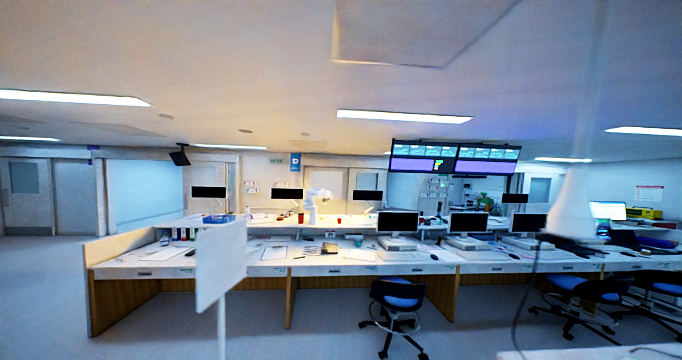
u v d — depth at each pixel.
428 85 1.105
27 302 1.797
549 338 1.535
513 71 0.948
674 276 1.549
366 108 1.478
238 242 0.808
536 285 2.270
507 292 2.178
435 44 0.775
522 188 4.394
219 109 1.584
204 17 0.676
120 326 1.542
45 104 1.575
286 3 0.614
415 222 1.990
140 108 1.610
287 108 1.522
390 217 1.967
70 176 3.707
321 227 2.058
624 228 2.384
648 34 0.699
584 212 0.511
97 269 1.385
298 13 0.650
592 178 4.348
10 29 0.757
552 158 3.830
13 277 2.218
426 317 1.738
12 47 0.866
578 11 0.615
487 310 1.857
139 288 1.770
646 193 3.622
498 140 2.424
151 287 1.900
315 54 0.859
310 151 3.781
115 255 1.574
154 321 1.604
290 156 4.015
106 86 1.225
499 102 1.308
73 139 3.150
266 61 0.920
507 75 0.984
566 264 1.725
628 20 0.643
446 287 1.748
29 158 3.545
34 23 0.723
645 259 1.821
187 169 3.745
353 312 1.779
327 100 1.350
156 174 5.686
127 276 1.418
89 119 1.974
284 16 0.663
